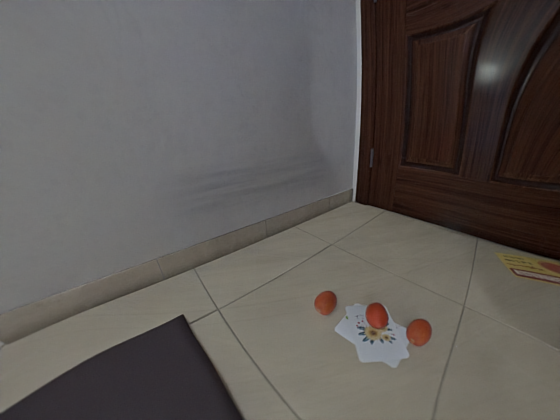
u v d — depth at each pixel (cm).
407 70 72.4
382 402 24.8
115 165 40.4
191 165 53.4
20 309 33.3
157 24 36.7
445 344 32.3
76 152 34.0
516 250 57.7
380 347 33.5
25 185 30.1
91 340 33.4
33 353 31.8
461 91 59.8
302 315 43.7
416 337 31.9
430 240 70.7
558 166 46.4
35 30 27.6
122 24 32.9
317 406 25.4
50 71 28.9
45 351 31.8
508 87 49.3
